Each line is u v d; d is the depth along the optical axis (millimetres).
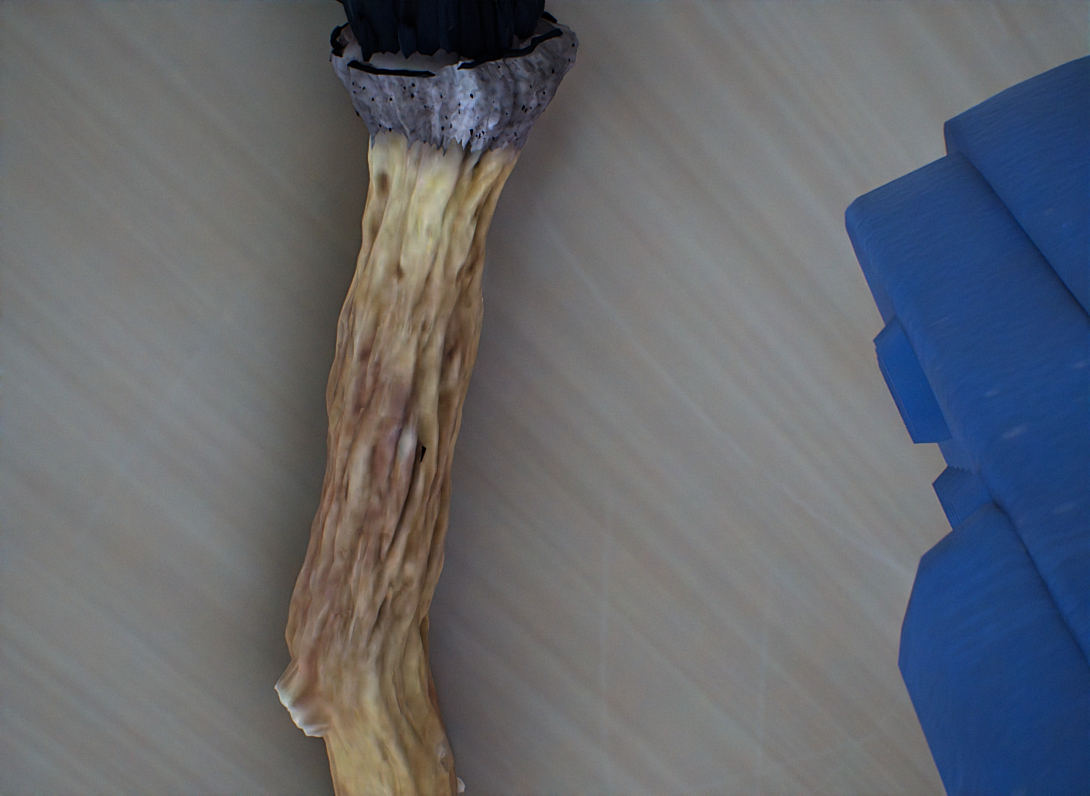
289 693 130
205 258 121
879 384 141
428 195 115
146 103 117
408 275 117
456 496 134
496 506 135
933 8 131
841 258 136
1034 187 51
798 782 153
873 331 139
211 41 116
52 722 130
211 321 123
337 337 124
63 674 129
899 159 134
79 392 122
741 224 132
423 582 127
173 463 126
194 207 120
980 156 54
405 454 121
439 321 119
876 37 130
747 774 151
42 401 122
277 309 124
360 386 121
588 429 135
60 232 118
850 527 145
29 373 121
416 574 126
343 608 127
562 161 127
